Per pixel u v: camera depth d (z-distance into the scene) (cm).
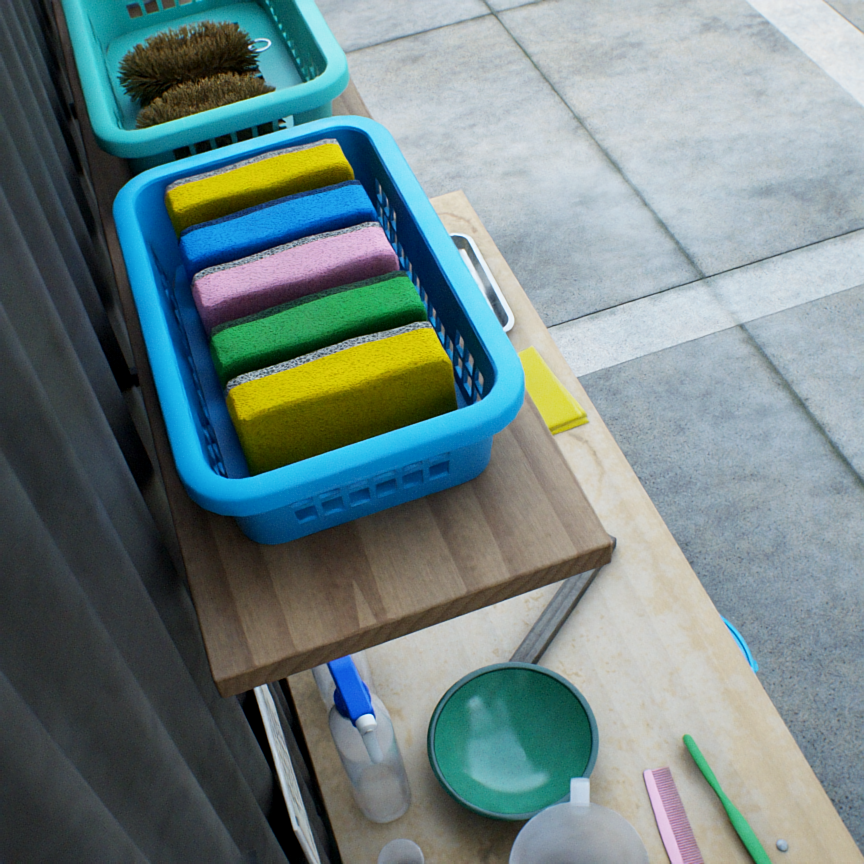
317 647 53.0
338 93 73.1
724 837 115.6
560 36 353.7
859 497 231.4
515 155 316.2
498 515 56.7
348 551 56.2
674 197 297.9
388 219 68.2
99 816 25.3
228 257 61.5
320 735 127.7
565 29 356.0
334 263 59.4
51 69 82.5
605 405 254.2
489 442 57.1
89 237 68.3
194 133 71.0
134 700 35.3
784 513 230.8
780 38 341.7
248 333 56.6
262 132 76.5
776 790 118.2
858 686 204.9
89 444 46.2
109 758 33.6
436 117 331.8
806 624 214.2
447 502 57.5
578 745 120.5
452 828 119.3
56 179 63.3
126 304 69.7
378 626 53.4
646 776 120.5
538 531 55.8
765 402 250.1
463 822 119.6
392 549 56.0
